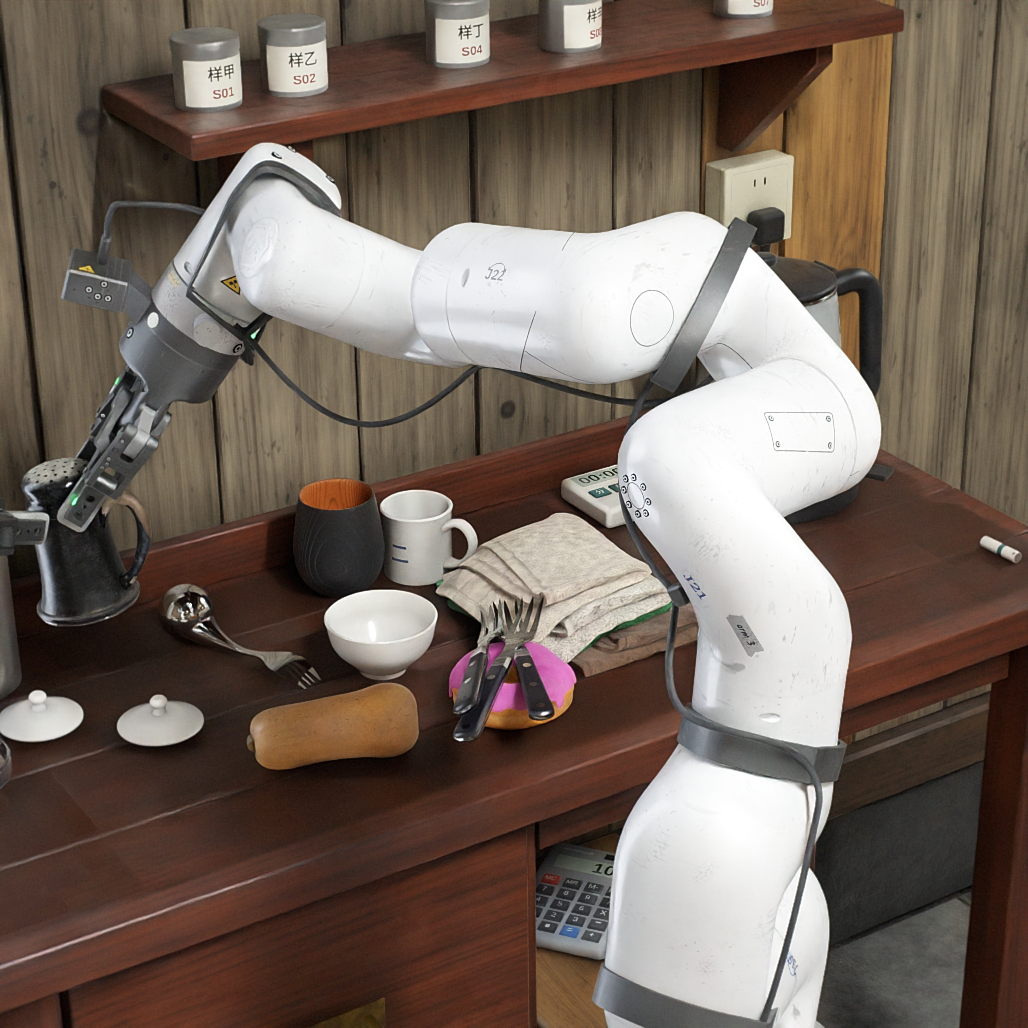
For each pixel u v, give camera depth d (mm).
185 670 1954
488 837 1787
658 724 1866
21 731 1847
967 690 2118
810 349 1313
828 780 1293
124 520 2082
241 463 2126
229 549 2091
